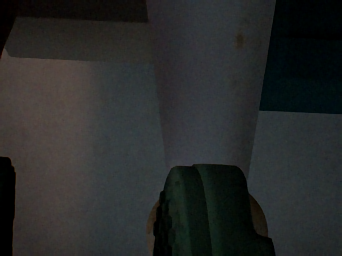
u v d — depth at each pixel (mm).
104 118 729
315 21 581
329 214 749
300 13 580
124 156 725
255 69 352
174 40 348
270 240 117
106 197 714
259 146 750
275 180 747
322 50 573
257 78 354
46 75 727
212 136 340
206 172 125
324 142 763
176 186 125
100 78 736
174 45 348
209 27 343
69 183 711
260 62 356
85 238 704
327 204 751
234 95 344
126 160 725
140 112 736
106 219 710
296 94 622
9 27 368
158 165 729
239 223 118
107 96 733
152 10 360
